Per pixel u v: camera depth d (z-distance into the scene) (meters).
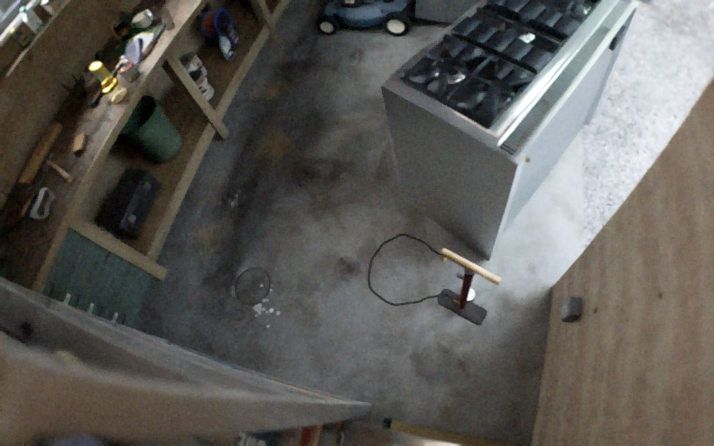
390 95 1.492
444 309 1.975
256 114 2.802
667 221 0.795
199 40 2.998
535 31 1.513
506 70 1.388
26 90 1.683
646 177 0.945
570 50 1.425
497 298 1.951
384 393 1.839
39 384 0.253
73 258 1.634
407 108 1.477
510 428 1.664
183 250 2.392
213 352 2.065
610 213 2.036
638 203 0.983
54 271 1.531
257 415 0.659
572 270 1.590
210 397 0.510
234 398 0.576
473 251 2.084
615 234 1.139
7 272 1.446
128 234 2.183
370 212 2.289
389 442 0.912
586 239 1.999
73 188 1.581
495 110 1.313
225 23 2.701
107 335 1.168
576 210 2.079
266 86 2.921
